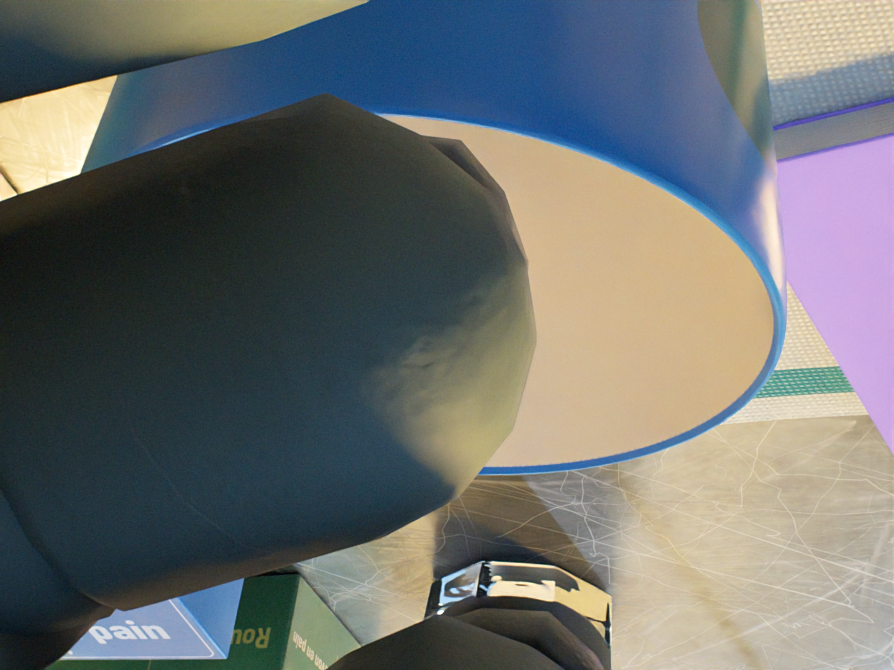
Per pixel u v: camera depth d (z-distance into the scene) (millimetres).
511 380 65
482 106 189
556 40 196
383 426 61
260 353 60
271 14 56
